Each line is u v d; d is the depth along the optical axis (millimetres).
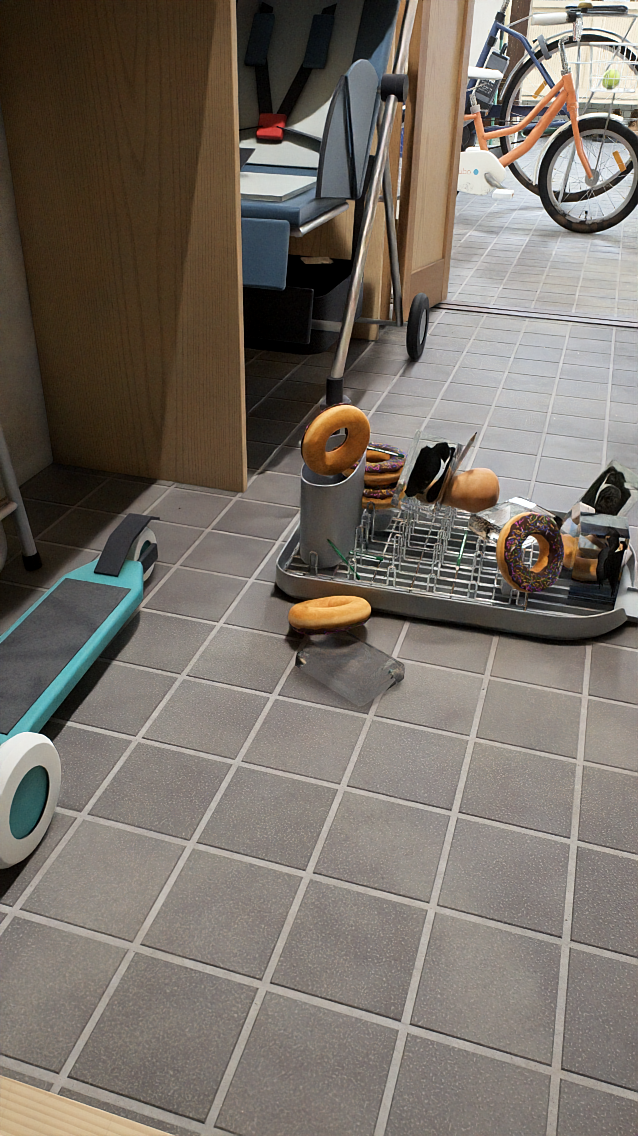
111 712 999
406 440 1692
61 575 1245
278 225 1320
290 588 1193
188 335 1370
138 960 734
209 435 1446
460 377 2014
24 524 1222
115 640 1116
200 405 1424
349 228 2124
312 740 967
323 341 1623
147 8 1159
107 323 1400
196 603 1193
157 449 1488
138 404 1456
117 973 725
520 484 1537
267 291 1504
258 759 940
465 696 1038
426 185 2259
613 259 3148
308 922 769
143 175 1268
